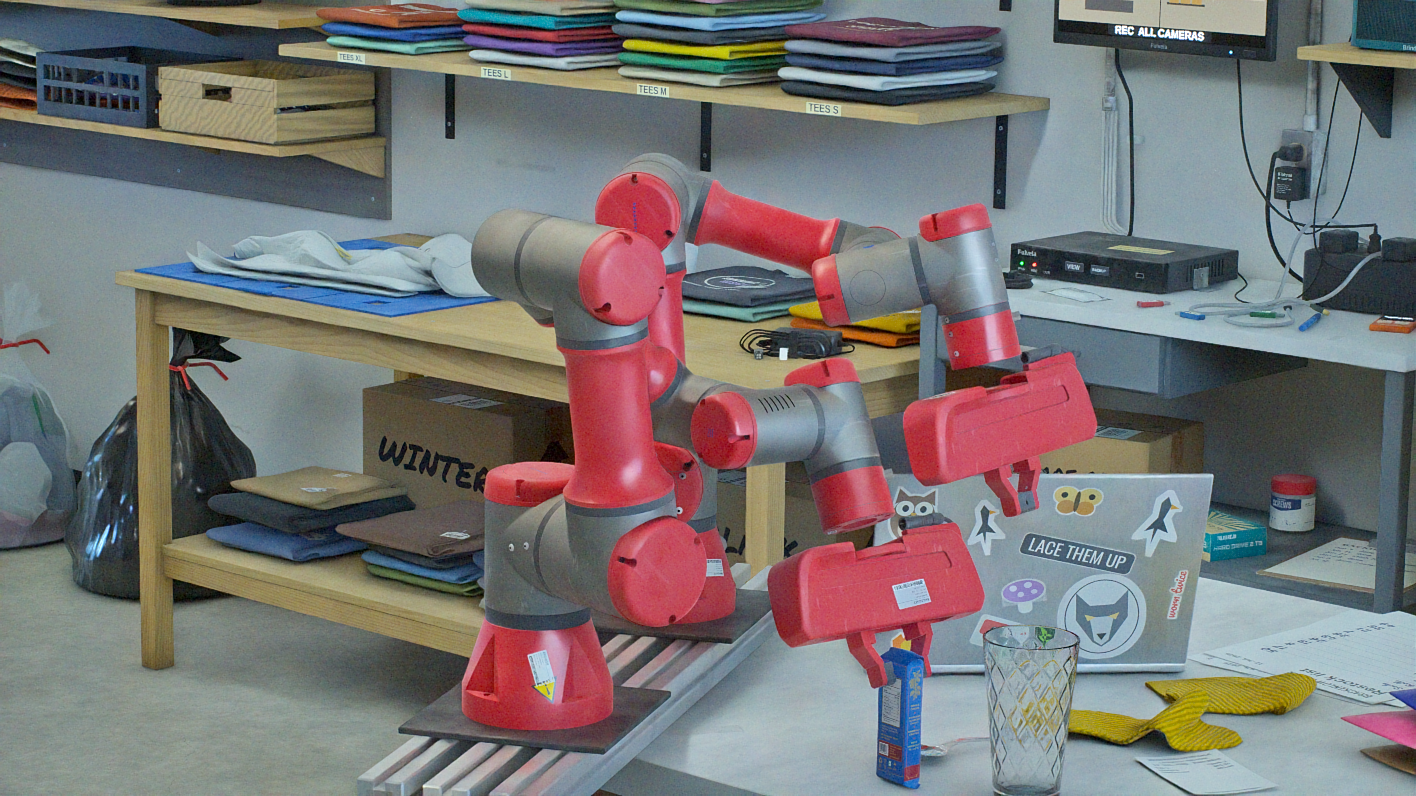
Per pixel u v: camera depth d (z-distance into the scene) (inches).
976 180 233.95
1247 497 222.66
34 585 280.29
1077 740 118.14
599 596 108.43
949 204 235.78
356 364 278.69
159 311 250.34
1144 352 205.34
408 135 270.96
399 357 233.74
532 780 108.17
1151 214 224.71
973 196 234.30
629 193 118.53
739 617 126.63
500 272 108.57
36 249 305.05
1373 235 207.09
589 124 257.60
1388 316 203.41
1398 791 112.95
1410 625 133.81
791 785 112.62
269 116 264.54
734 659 126.26
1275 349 198.95
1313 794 112.49
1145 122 224.05
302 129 266.13
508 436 252.76
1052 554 123.38
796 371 113.29
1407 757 115.45
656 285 106.33
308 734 240.08
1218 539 207.39
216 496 254.14
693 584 108.93
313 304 237.82
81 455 304.70
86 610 272.66
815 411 111.89
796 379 113.24
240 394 288.95
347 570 247.76
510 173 263.91
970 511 122.12
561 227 107.19
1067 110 228.09
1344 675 126.54
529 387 225.69
